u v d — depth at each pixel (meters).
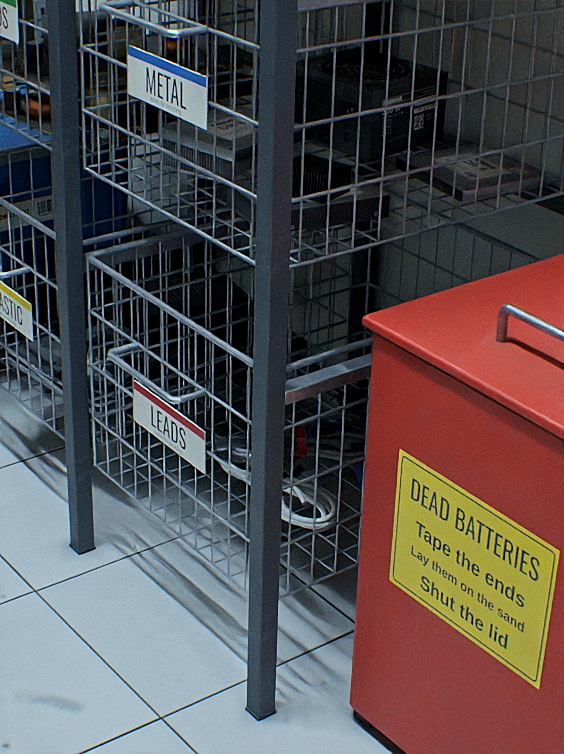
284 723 1.665
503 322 1.383
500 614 1.393
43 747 1.617
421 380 1.399
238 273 2.404
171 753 1.615
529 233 1.832
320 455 1.883
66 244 1.747
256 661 1.633
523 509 1.327
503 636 1.398
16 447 2.200
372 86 1.716
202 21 2.232
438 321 1.431
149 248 1.828
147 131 1.812
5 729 1.641
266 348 1.447
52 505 2.061
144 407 1.730
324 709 1.689
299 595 1.887
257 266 1.422
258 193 1.387
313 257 2.041
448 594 1.452
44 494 2.086
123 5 1.515
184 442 1.673
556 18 1.697
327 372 1.529
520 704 1.404
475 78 1.836
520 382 1.321
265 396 1.472
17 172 2.279
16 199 2.300
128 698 1.697
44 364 2.079
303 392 1.503
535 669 1.371
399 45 1.935
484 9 1.789
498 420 1.323
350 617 1.849
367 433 1.496
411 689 1.550
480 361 1.356
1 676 1.724
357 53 1.847
